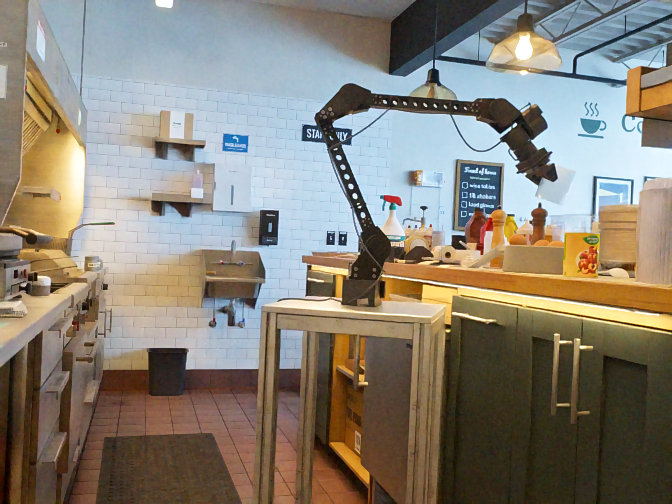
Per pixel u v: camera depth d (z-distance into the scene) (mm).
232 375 5091
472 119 5638
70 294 2262
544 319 1590
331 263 3283
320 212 5272
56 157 4507
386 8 5134
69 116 3536
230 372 5086
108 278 4831
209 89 5018
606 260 1911
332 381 3359
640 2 4034
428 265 2364
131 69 4860
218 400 4695
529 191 5801
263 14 5128
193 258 4999
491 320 1799
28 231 2020
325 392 3401
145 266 4902
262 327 1582
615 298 1309
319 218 5271
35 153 4470
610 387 1369
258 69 5122
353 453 3194
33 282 2138
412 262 2439
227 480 3096
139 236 4888
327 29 5272
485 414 1853
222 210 4945
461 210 5607
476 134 5650
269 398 1575
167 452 3468
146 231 4901
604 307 1362
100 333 3837
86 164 4780
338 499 2937
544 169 1690
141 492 2900
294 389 5174
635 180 6110
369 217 1707
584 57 5942
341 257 3503
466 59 5267
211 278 4656
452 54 5579
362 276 1682
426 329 1485
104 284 4463
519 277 1644
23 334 1360
